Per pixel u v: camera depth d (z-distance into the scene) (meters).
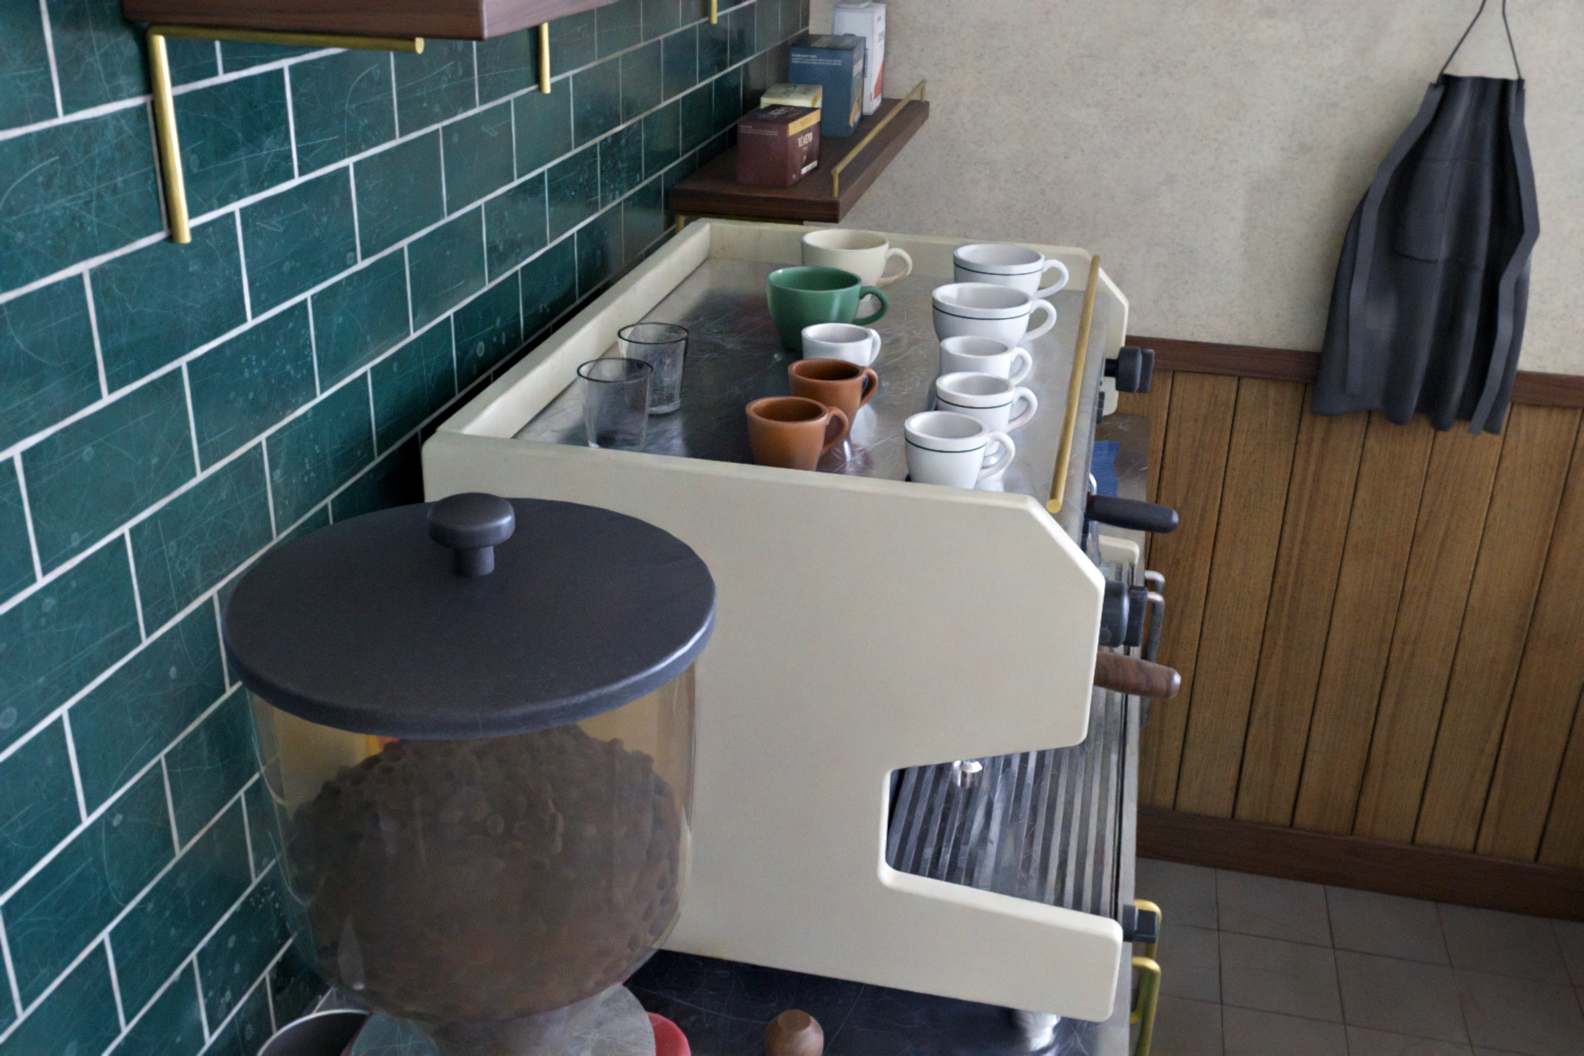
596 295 1.644
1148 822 2.993
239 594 0.627
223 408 0.971
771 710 1.163
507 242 1.389
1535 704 2.750
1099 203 2.570
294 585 0.627
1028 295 1.451
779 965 1.256
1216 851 2.987
